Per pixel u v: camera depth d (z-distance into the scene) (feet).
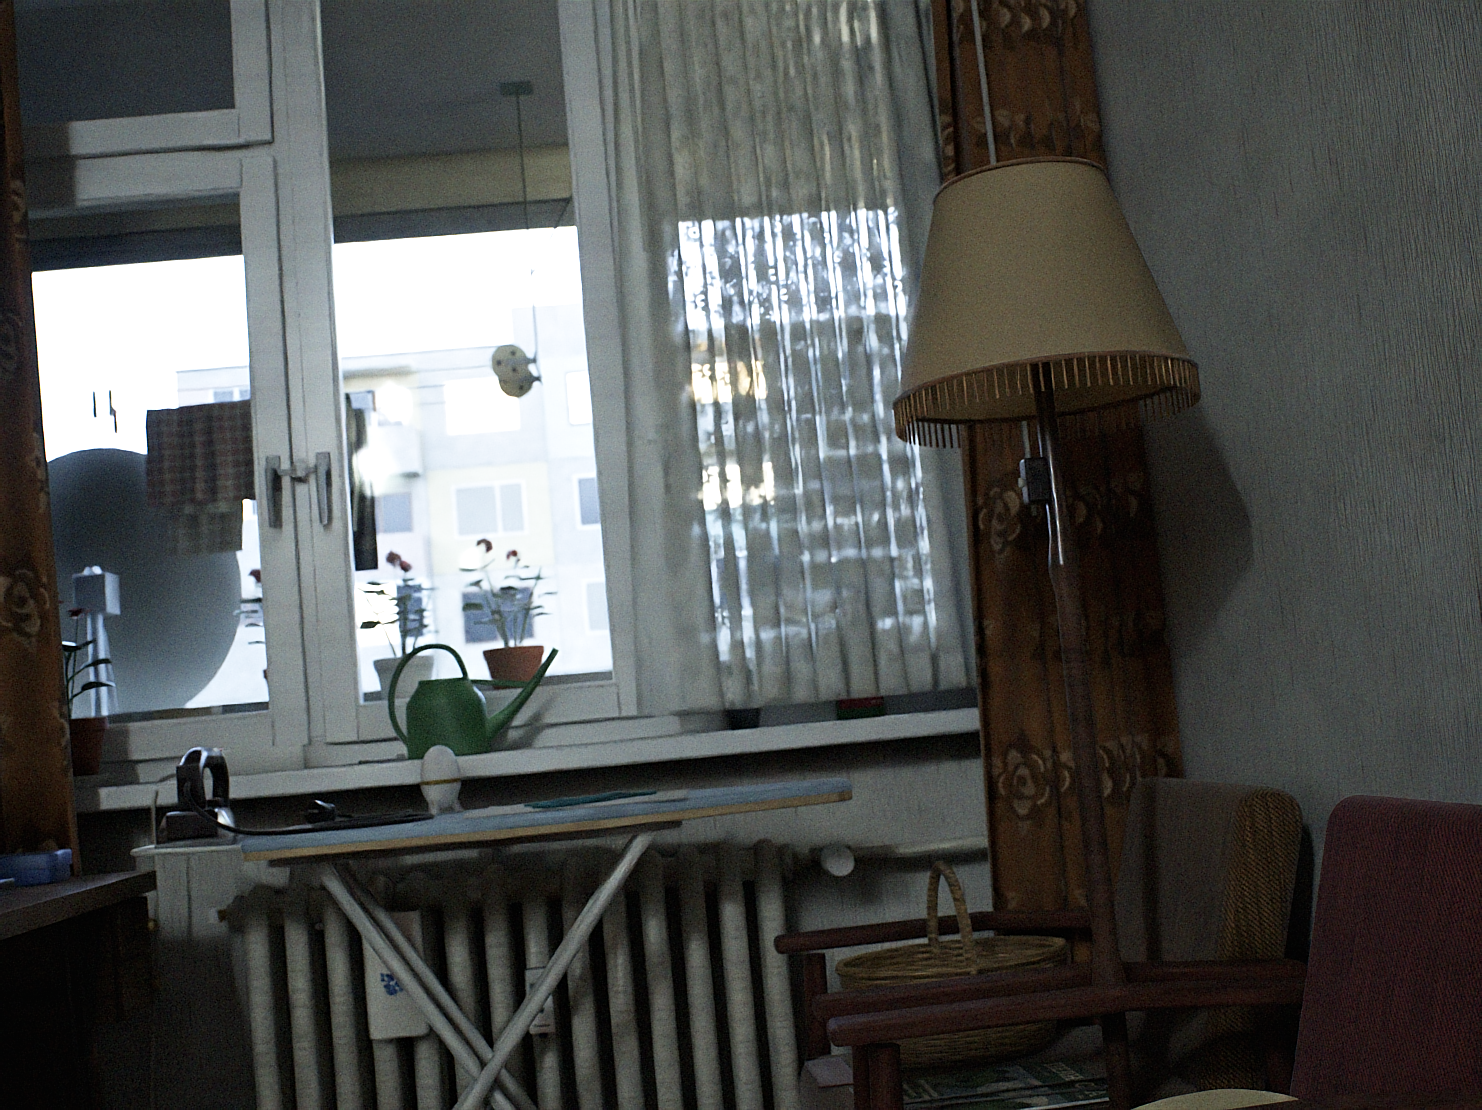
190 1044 7.889
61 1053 7.116
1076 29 7.962
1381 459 5.321
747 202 7.959
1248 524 6.536
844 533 7.800
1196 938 6.042
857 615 7.759
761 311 8.070
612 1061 8.008
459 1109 6.584
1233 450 6.629
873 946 8.152
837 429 7.851
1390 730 5.420
